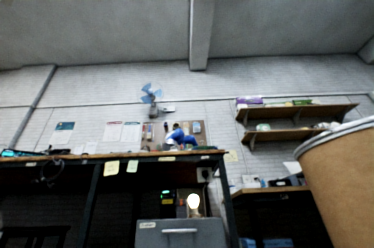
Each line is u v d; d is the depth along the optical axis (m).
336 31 2.370
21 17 2.074
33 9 2.003
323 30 2.355
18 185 1.444
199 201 1.581
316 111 1.939
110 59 2.684
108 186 1.576
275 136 1.783
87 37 2.349
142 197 1.617
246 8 2.088
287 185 1.069
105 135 2.006
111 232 1.467
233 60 2.687
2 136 1.981
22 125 2.099
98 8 2.032
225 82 2.422
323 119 2.028
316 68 2.529
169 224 0.749
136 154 0.905
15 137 2.000
